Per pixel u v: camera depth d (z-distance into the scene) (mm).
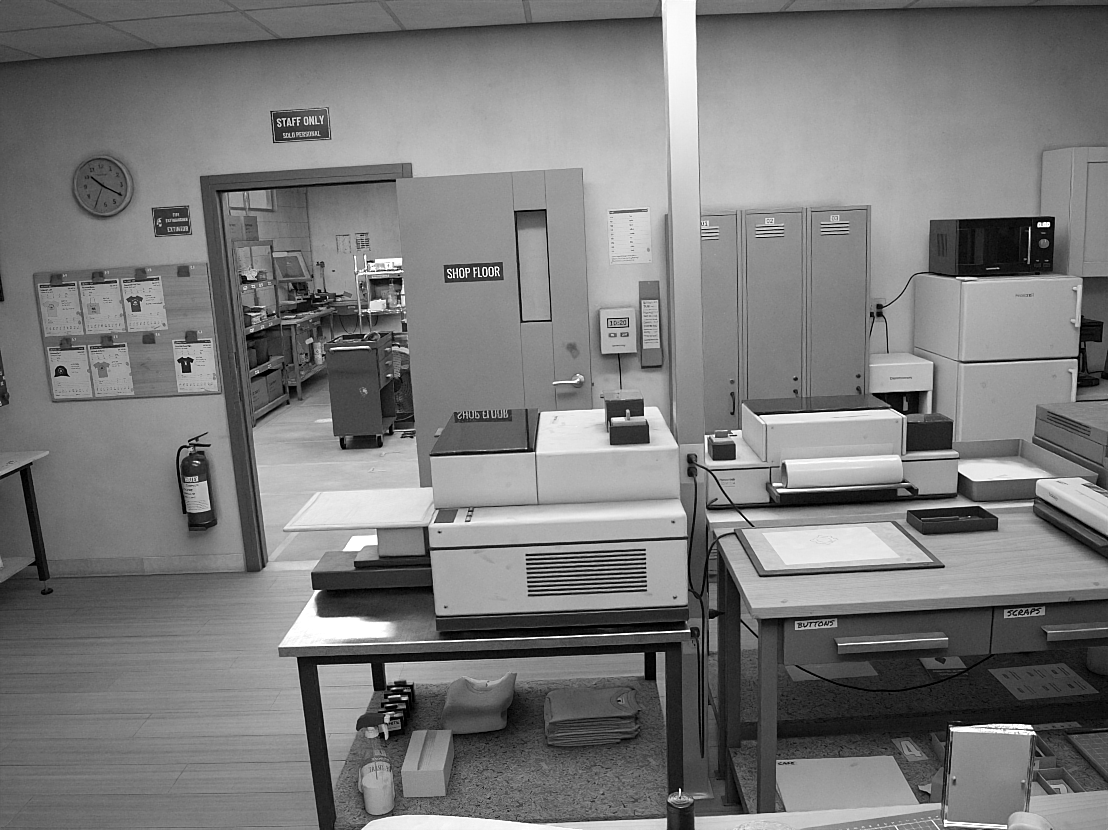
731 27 4396
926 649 2135
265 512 6072
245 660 3909
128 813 2849
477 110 4486
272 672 3789
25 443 4852
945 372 4277
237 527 4941
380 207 12894
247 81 4462
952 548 2389
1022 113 4466
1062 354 4069
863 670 3154
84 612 4499
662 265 4637
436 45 4423
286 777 3028
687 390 2559
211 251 4624
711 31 4401
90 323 4703
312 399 10333
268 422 9127
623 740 2805
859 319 4236
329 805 2435
